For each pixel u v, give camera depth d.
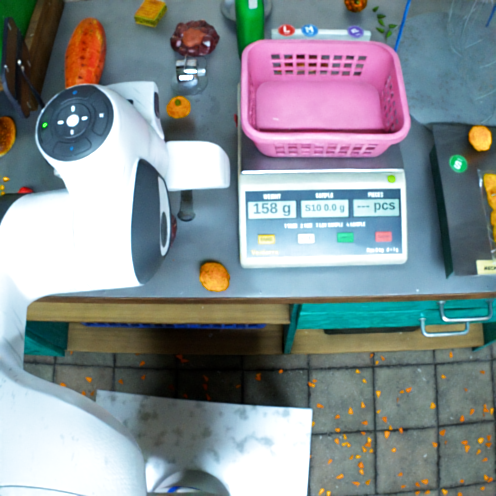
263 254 0.881
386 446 1.570
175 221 0.938
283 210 0.878
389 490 1.521
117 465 0.309
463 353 1.662
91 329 1.616
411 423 1.592
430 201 0.957
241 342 1.592
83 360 1.690
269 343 1.589
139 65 1.081
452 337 1.575
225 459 0.951
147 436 0.969
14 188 0.990
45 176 0.997
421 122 1.009
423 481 1.523
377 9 1.117
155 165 0.548
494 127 1.004
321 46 0.850
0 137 1.001
